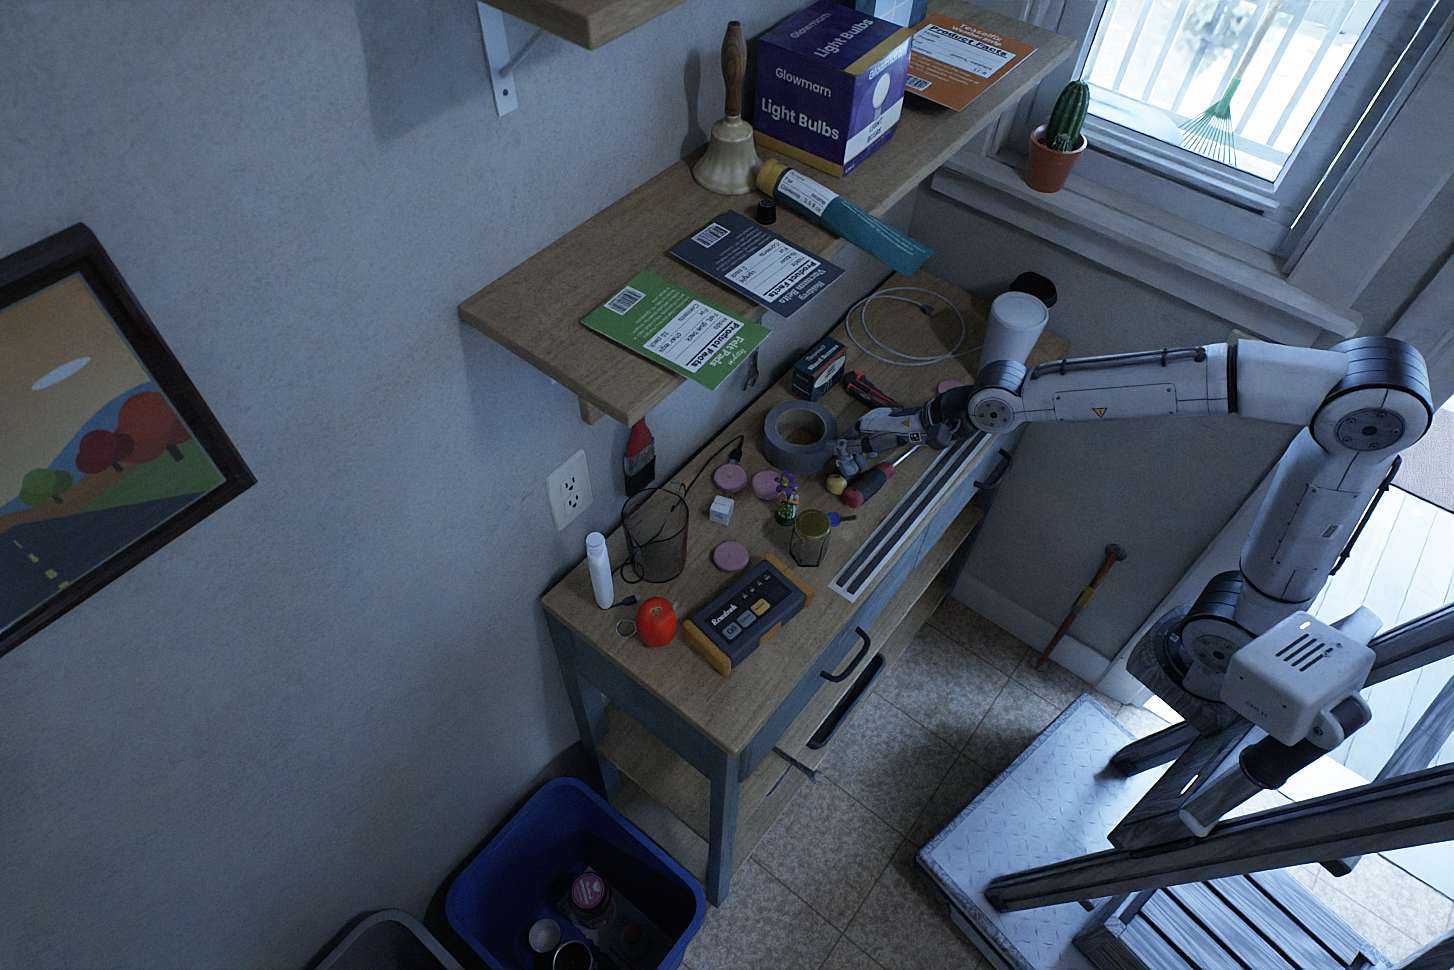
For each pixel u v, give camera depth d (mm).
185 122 545
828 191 887
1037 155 1336
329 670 945
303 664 905
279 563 804
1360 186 1126
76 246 517
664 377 761
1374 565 2367
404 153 683
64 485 591
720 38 916
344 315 718
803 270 840
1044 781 1806
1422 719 1058
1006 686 2122
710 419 1382
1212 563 1655
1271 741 904
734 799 1301
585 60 782
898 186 946
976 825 1748
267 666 863
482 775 1395
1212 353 936
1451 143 1035
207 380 650
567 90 784
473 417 916
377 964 1315
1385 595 2310
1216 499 1582
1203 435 1516
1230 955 1481
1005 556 2056
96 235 539
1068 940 1625
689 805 1511
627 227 890
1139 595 1857
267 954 1152
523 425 994
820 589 1220
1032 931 1633
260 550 778
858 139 932
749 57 973
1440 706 1055
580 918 1682
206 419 645
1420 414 853
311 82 596
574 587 1211
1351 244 1170
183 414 633
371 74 627
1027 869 1700
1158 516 1691
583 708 1439
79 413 574
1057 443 1737
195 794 877
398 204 703
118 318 561
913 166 971
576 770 1734
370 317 740
